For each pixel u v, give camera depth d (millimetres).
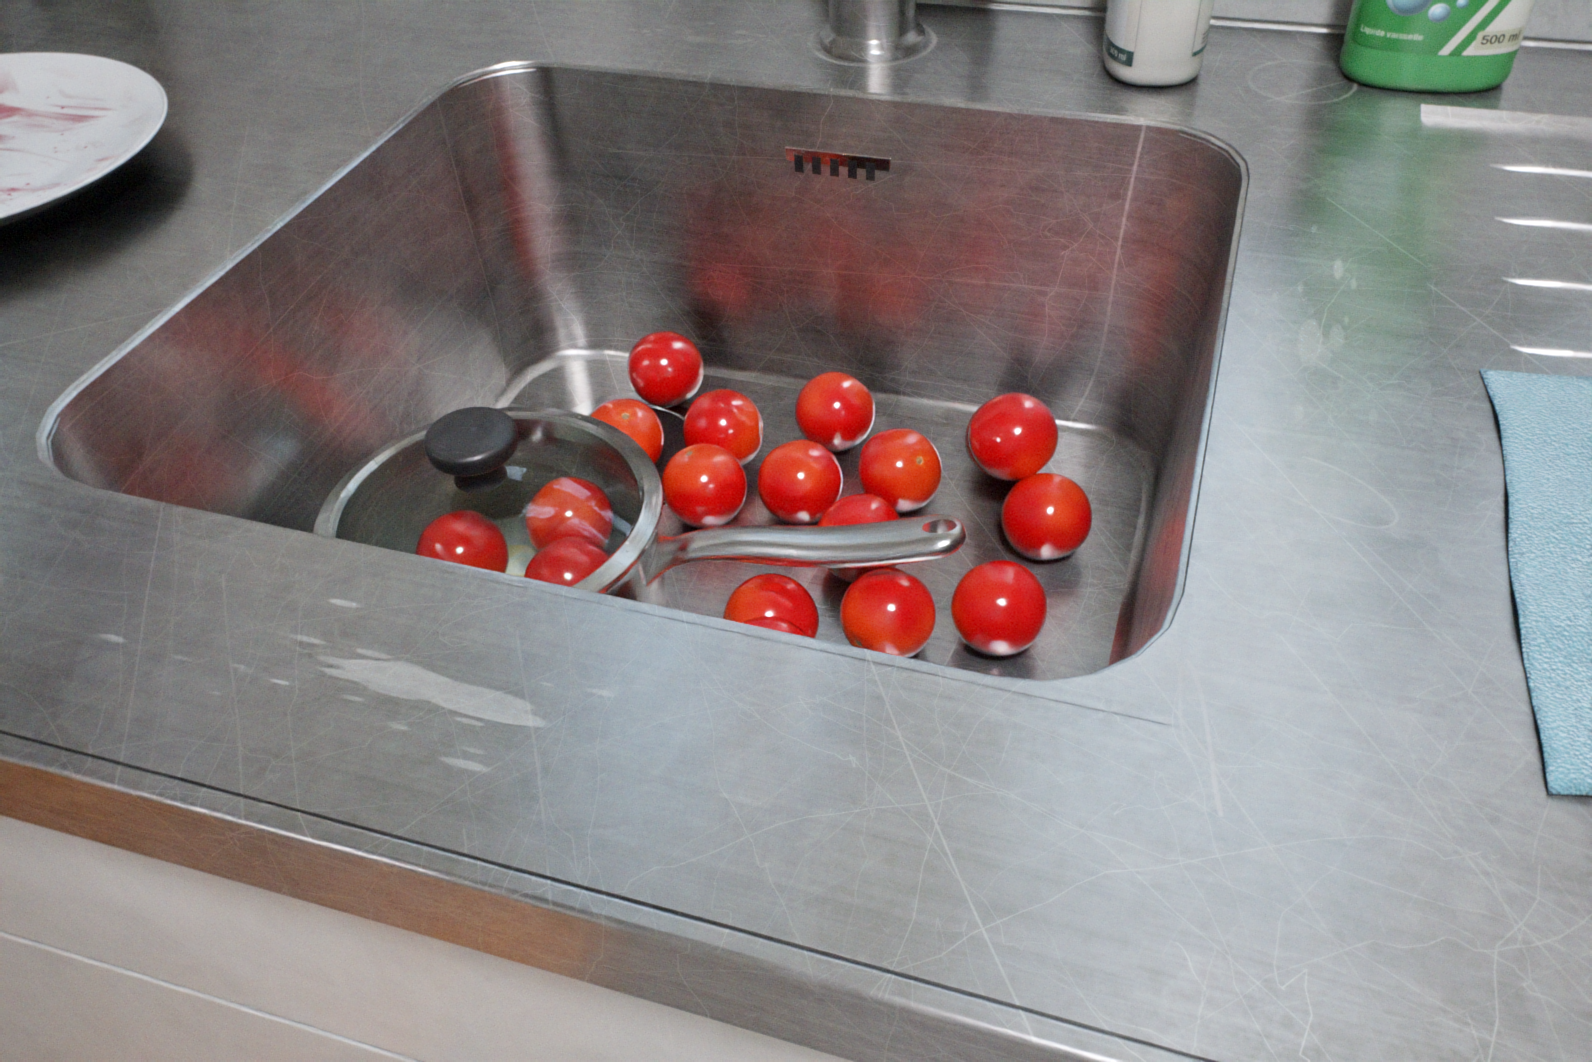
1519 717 368
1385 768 350
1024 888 327
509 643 396
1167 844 335
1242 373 483
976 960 313
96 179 593
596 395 797
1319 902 321
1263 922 318
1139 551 673
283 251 603
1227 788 347
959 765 356
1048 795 347
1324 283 526
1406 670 375
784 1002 322
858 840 339
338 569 424
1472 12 617
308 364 628
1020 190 681
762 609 598
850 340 768
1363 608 393
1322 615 392
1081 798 346
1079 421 751
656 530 597
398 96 696
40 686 391
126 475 534
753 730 367
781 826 343
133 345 529
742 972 319
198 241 587
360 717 377
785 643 392
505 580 417
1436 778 347
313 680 388
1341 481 436
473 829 346
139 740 374
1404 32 630
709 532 608
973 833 339
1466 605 401
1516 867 326
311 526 646
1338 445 450
